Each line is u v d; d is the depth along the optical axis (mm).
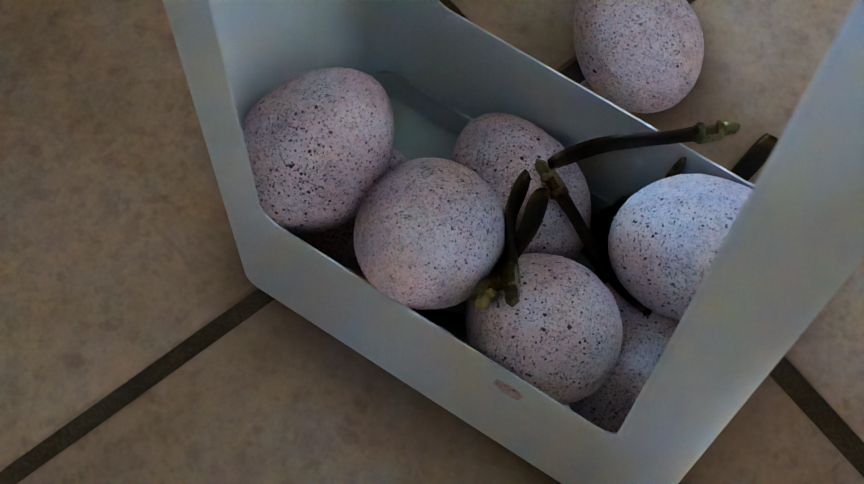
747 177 646
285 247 543
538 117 595
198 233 633
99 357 609
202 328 617
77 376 605
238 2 476
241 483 588
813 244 301
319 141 508
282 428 598
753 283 333
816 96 256
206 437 596
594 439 510
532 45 675
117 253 628
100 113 656
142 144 650
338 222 535
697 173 554
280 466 592
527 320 505
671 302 525
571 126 584
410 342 548
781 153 279
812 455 598
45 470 588
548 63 671
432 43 597
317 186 515
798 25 683
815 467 596
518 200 547
